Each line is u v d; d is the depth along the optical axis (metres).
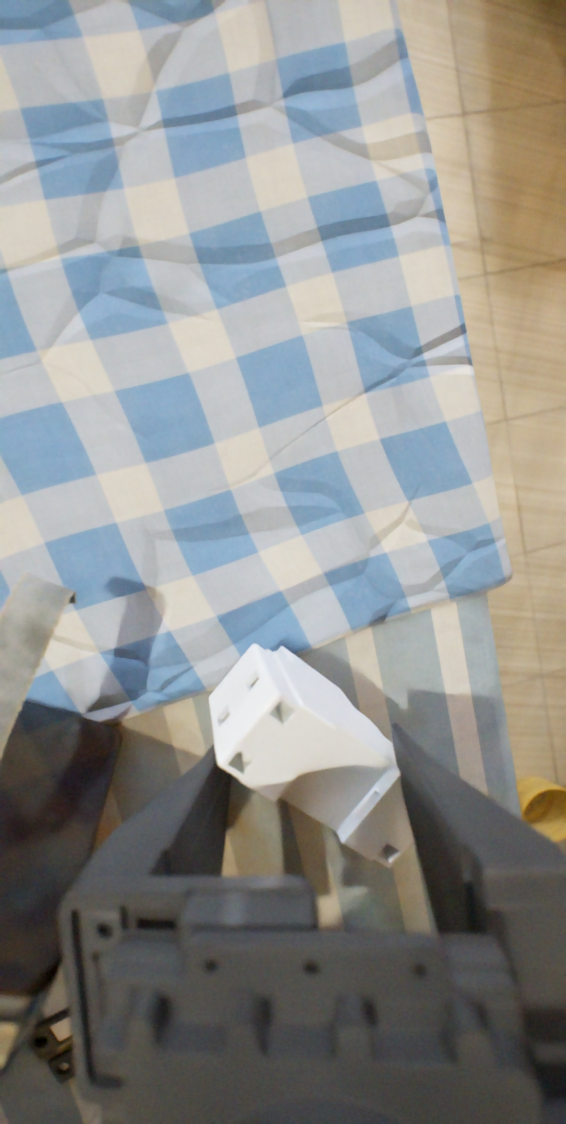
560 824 1.288
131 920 0.096
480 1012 0.074
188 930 0.086
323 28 0.190
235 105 0.188
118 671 0.207
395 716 0.233
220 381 0.200
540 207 1.134
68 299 0.187
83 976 0.098
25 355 0.186
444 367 0.211
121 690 0.208
